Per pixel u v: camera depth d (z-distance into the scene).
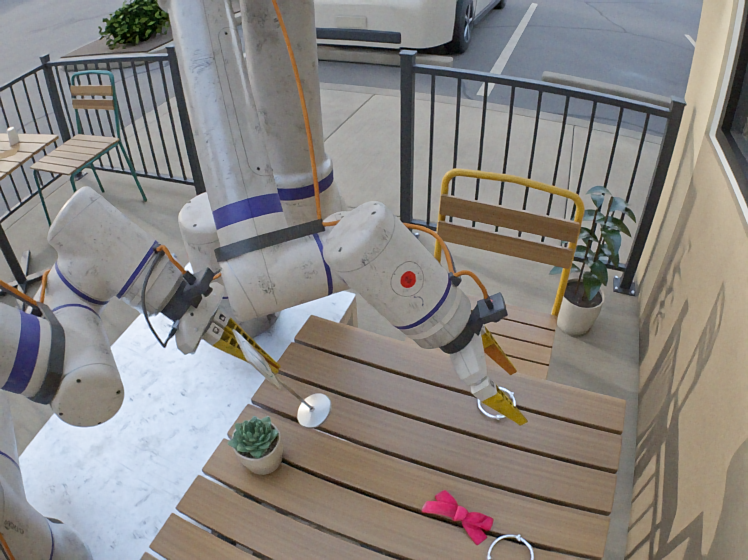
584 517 0.731
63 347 0.517
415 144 3.352
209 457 0.877
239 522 0.742
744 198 1.156
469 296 1.551
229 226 0.670
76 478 0.816
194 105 0.662
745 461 0.774
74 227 0.597
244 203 0.665
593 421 0.877
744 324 0.957
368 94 4.093
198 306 0.715
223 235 0.679
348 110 3.830
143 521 0.765
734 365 0.963
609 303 2.161
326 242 0.639
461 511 0.739
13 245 2.602
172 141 3.543
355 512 0.762
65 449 0.864
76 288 0.618
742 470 0.774
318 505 0.771
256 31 0.793
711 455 0.948
